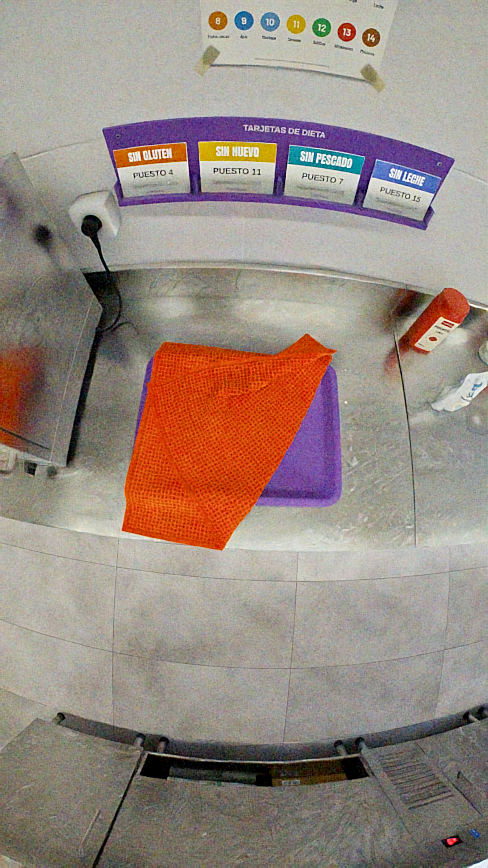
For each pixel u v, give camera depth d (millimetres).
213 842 479
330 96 257
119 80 238
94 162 363
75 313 541
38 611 1237
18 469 572
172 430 575
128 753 872
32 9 117
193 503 523
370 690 1127
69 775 662
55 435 515
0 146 292
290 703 1125
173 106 285
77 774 680
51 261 429
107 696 1124
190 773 885
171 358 606
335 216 463
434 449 581
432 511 544
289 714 1107
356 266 577
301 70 228
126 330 663
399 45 167
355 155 331
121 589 1287
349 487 561
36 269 394
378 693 1119
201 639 1225
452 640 1175
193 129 316
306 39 185
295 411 581
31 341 417
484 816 380
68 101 253
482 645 1149
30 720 1046
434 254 497
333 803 628
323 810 601
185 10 157
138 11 152
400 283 587
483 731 809
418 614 1230
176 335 657
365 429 594
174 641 1220
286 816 590
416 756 791
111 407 609
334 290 629
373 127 289
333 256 561
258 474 542
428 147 293
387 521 541
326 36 178
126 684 1149
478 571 1273
